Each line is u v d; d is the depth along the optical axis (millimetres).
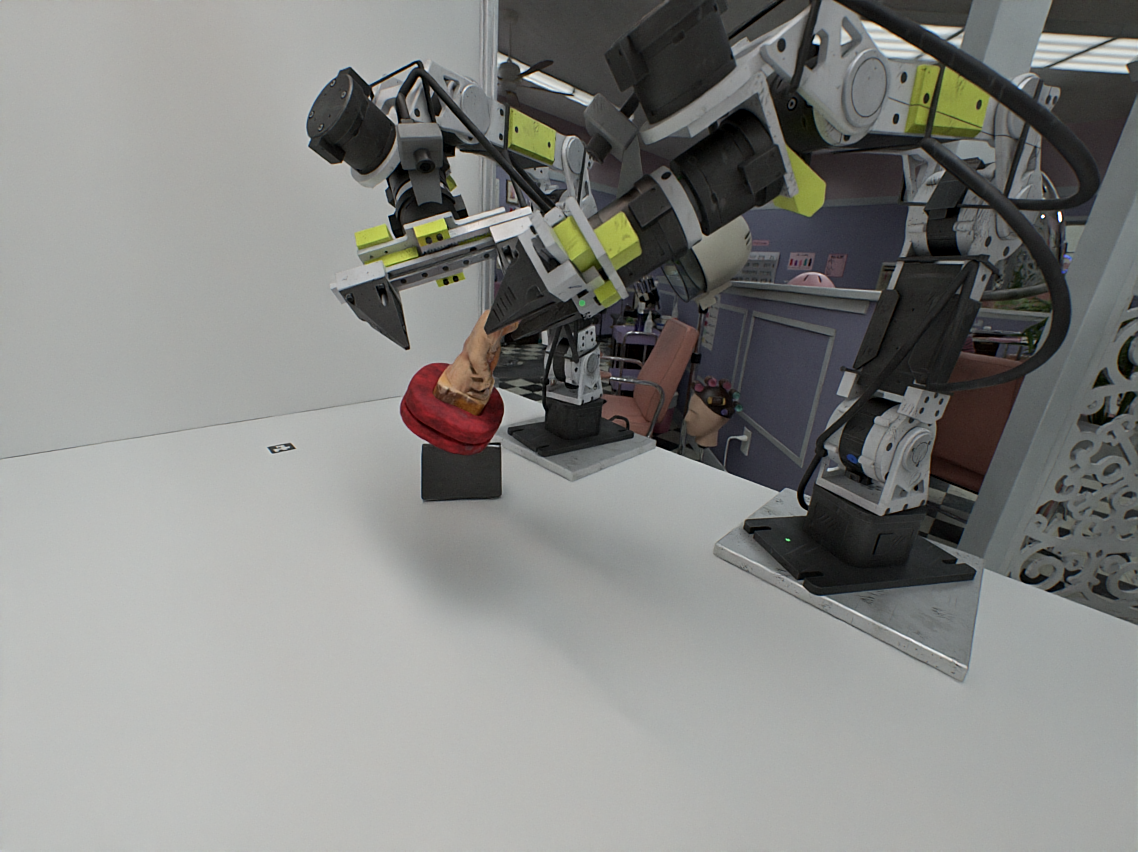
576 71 5041
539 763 295
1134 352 1345
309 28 761
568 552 517
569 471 687
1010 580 518
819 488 516
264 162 767
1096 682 386
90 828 248
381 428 853
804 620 436
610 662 375
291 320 858
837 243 7617
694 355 2453
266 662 354
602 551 523
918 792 292
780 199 320
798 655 394
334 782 277
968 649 391
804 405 1781
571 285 285
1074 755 323
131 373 719
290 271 836
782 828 268
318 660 359
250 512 554
